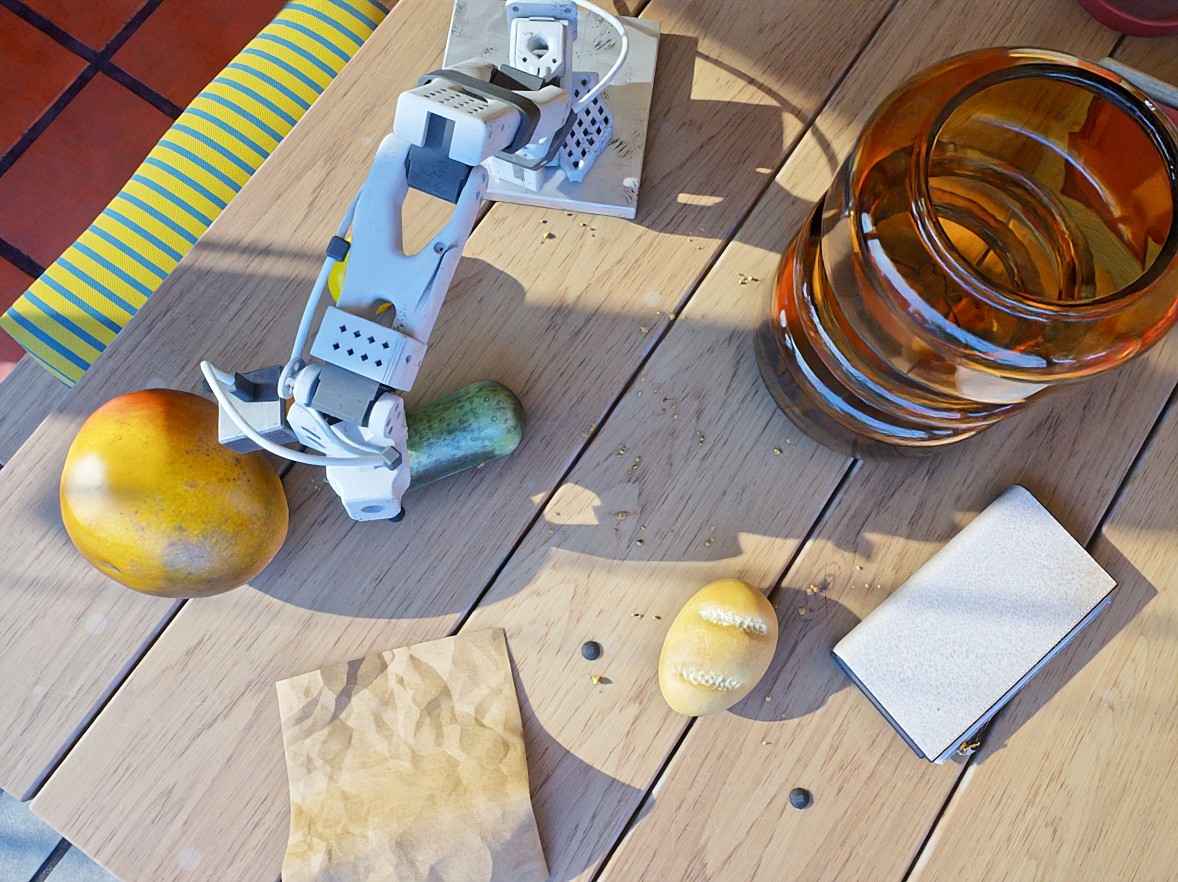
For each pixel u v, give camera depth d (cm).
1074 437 66.3
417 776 59.1
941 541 64.5
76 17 159.6
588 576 63.6
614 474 65.3
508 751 59.3
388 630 62.6
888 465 65.7
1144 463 65.9
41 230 150.5
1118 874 59.6
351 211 48.8
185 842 59.4
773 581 63.7
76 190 152.2
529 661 62.3
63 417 65.8
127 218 86.2
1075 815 60.4
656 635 62.8
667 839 59.8
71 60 157.7
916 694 60.1
